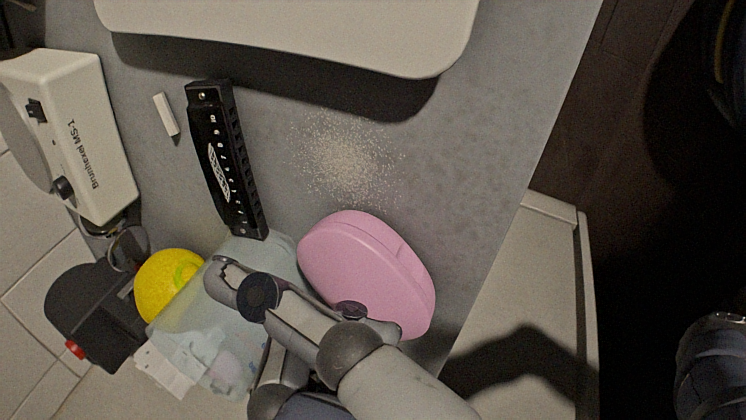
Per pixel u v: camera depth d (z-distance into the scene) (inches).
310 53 4.66
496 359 25.48
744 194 34.60
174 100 6.70
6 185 9.02
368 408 3.18
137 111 7.22
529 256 34.88
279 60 5.56
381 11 4.06
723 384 6.26
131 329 11.47
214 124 6.07
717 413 5.49
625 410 72.17
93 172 7.33
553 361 26.25
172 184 8.69
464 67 4.96
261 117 6.46
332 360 3.56
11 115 5.81
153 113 7.12
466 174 6.16
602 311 53.62
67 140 6.16
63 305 10.73
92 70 6.16
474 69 4.94
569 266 35.09
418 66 4.45
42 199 11.19
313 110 6.08
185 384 12.29
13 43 6.63
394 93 5.51
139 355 11.63
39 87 4.94
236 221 7.75
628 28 28.55
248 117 6.53
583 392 25.22
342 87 5.65
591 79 32.99
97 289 11.92
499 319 28.34
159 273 8.79
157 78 6.39
